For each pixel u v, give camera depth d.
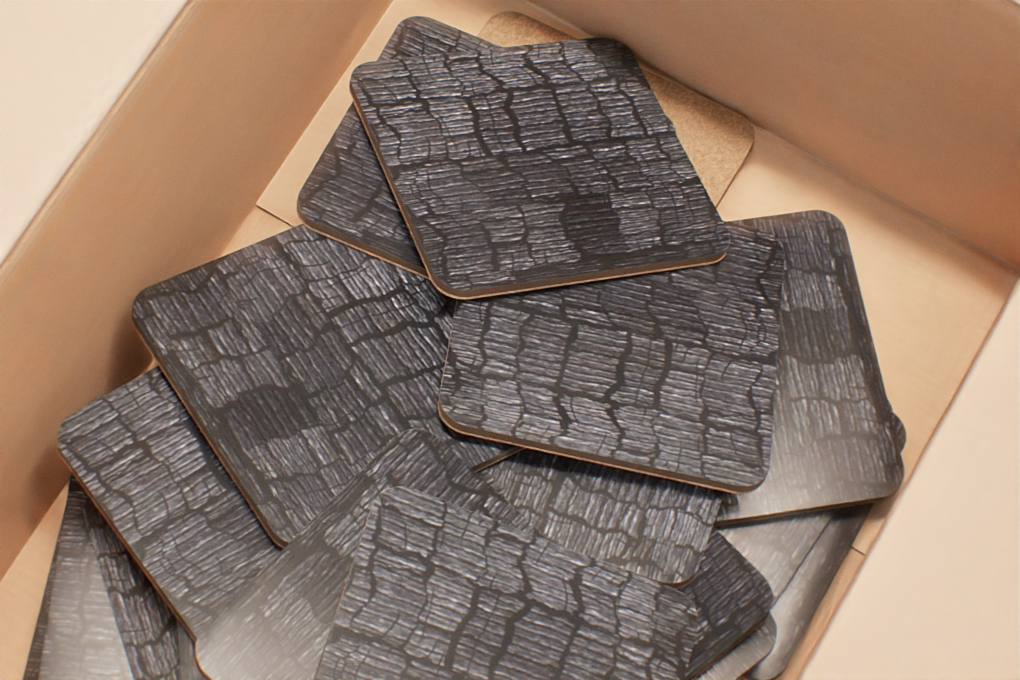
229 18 0.662
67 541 0.698
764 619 0.674
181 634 0.650
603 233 0.714
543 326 0.696
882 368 0.746
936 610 0.554
